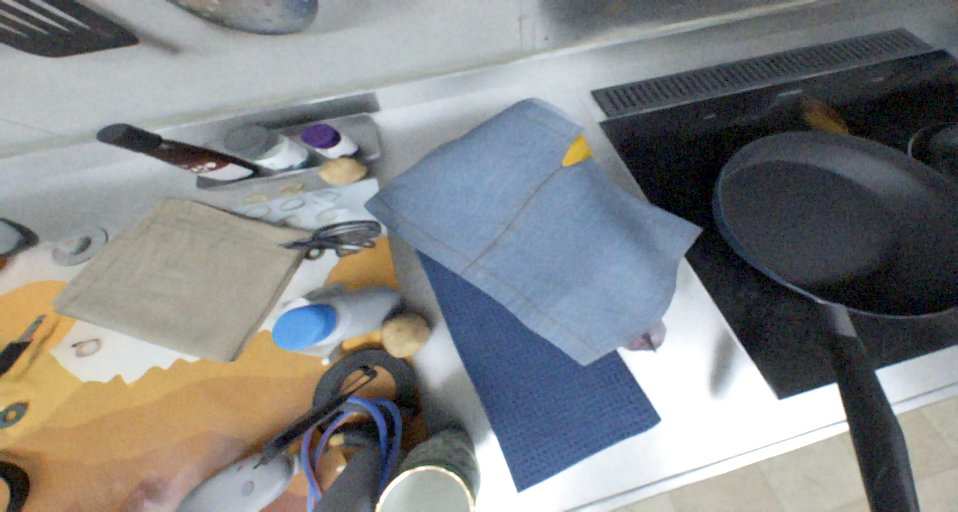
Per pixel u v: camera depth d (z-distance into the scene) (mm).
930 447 865
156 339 283
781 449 246
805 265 306
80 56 265
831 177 350
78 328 300
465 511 204
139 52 274
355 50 329
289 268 305
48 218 356
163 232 336
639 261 261
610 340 261
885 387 265
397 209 346
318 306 213
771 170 355
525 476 239
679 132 388
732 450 248
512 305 294
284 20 228
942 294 260
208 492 222
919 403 258
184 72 305
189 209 350
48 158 352
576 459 243
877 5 465
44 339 296
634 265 258
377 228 308
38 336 297
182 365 283
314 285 314
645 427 249
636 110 402
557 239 280
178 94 329
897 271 298
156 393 274
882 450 184
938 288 267
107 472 249
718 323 290
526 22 349
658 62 451
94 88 298
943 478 835
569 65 422
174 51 281
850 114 395
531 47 392
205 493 222
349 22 296
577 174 298
